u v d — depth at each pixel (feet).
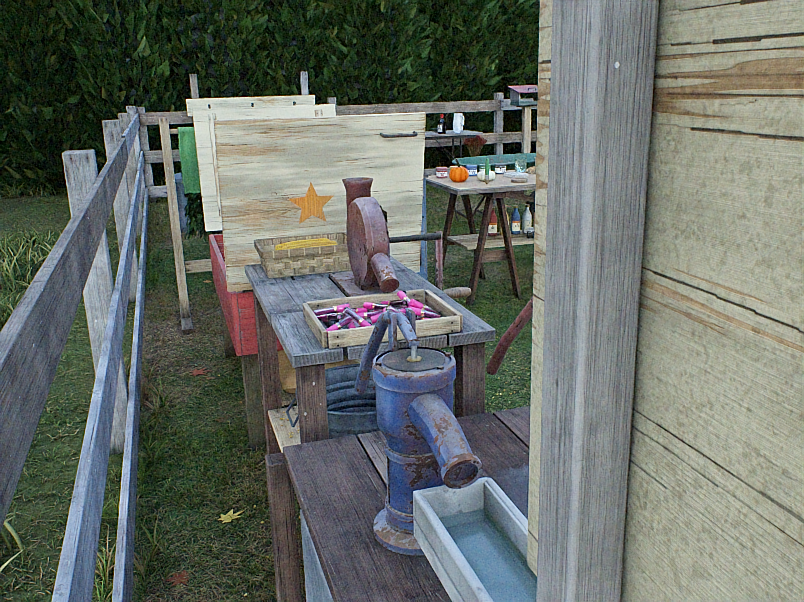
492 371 5.445
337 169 8.635
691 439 0.847
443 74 35.708
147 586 7.037
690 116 0.789
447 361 3.907
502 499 3.421
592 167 0.833
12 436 2.883
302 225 8.795
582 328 0.887
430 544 3.338
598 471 0.947
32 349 3.458
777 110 0.678
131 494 7.608
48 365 3.816
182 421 10.513
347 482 4.728
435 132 30.465
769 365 0.721
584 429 0.923
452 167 16.357
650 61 0.820
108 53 29.984
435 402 3.695
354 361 10.486
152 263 19.776
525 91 31.014
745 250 0.735
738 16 0.710
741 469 0.774
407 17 33.356
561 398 0.949
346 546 4.076
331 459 5.022
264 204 8.549
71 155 8.563
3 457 2.712
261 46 33.231
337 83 33.531
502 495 3.443
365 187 7.117
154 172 32.771
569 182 0.872
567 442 0.947
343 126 8.443
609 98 0.817
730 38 0.723
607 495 0.962
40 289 3.879
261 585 7.029
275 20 33.324
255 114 12.637
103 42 30.092
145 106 30.915
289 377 10.036
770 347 0.717
